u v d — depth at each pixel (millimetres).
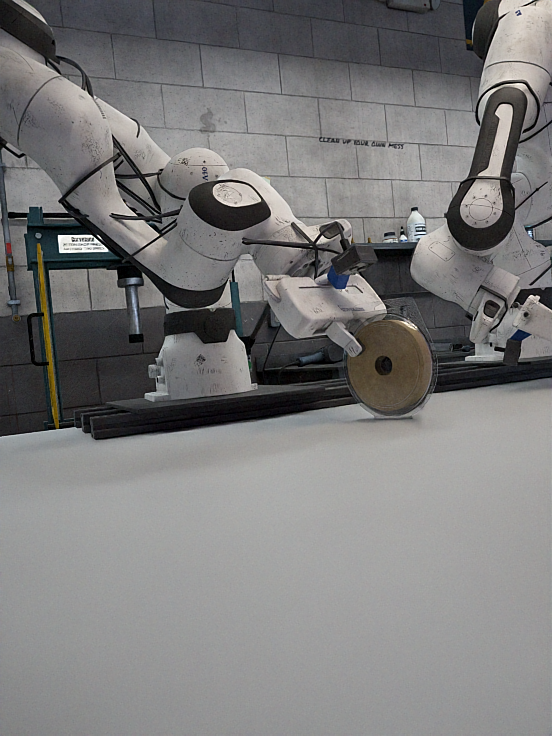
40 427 2617
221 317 1030
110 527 392
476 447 547
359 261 792
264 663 202
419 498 391
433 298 3465
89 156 812
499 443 555
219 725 170
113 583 290
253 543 331
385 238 3209
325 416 905
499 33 1058
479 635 207
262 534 346
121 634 234
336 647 208
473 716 163
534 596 233
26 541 378
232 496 446
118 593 277
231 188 822
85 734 172
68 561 330
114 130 980
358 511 374
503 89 1004
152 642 225
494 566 266
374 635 214
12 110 782
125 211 890
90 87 970
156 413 918
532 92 1013
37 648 229
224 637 223
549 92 1211
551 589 237
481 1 3644
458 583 252
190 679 196
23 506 480
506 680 179
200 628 233
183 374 1019
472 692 174
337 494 422
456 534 314
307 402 1019
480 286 1036
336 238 854
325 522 357
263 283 786
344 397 1046
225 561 306
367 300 887
